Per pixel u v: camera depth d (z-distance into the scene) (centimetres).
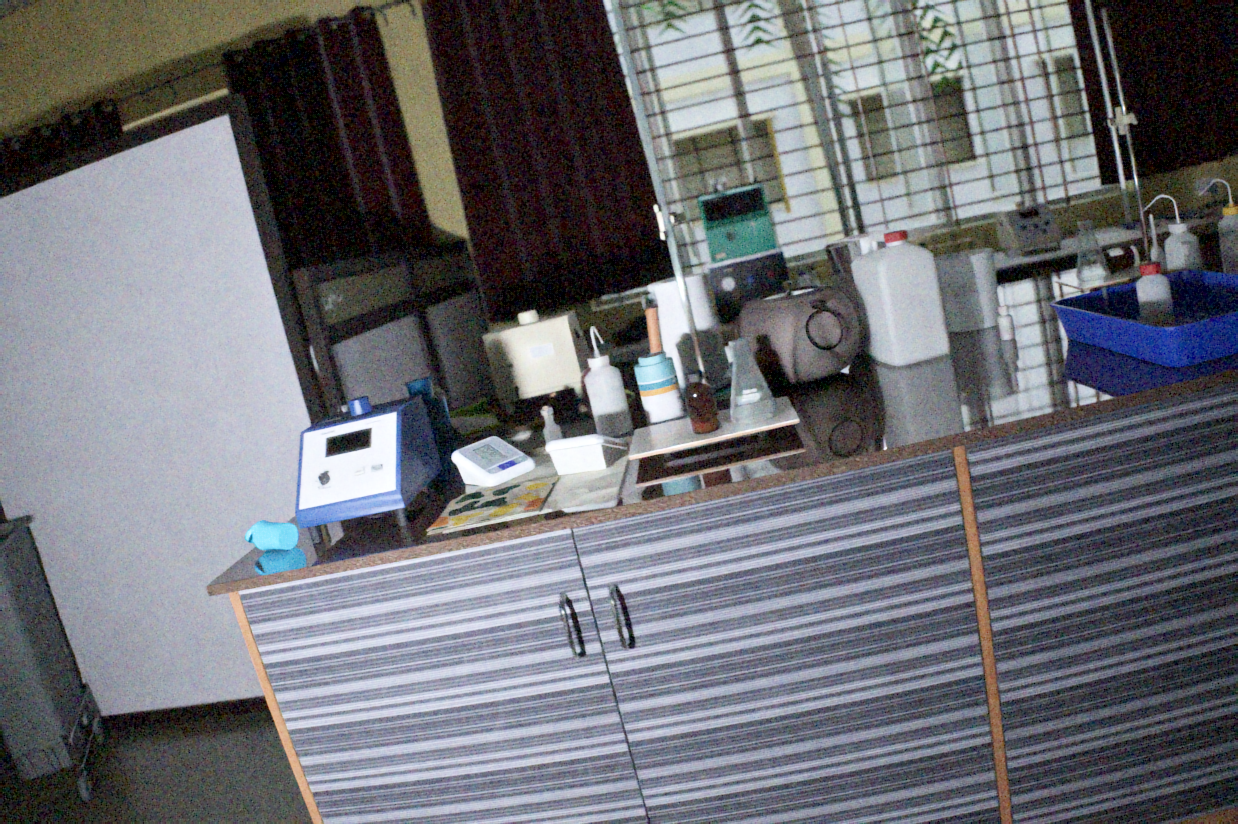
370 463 167.2
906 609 148.1
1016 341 189.1
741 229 441.8
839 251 208.7
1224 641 143.8
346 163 492.5
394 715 161.1
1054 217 424.8
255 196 279.4
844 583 148.2
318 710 162.5
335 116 487.8
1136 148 443.8
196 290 289.0
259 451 297.5
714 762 156.8
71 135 496.5
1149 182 457.6
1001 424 137.9
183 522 305.7
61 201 287.8
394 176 482.5
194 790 269.0
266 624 160.1
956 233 473.9
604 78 462.7
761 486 143.3
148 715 321.6
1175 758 148.8
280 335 289.1
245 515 302.6
